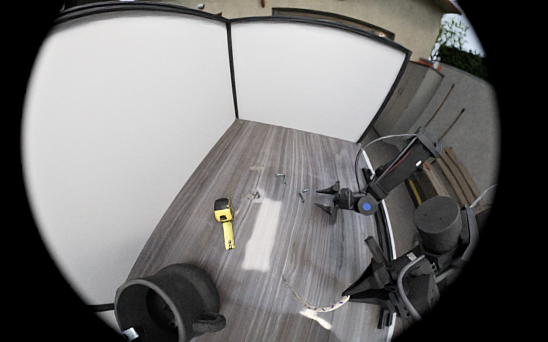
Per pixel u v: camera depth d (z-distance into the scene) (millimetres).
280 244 335
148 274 196
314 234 355
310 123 775
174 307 79
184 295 118
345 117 663
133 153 249
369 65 428
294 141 741
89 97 116
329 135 791
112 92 164
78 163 107
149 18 170
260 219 401
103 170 167
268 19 420
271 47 525
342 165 599
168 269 185
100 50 104
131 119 229
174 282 137
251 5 1609
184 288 137
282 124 849
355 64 454
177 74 336
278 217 408
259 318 157
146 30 181
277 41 497
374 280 73
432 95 979
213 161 599
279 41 495
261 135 775
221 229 365
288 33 458
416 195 972
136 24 149
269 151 669
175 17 235
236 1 1583
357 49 404
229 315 158
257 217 406
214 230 359
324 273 252
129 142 234
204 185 493
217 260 285
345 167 589
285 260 295
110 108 169
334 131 757
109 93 158
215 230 360
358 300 73
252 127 840
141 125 262
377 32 2305
